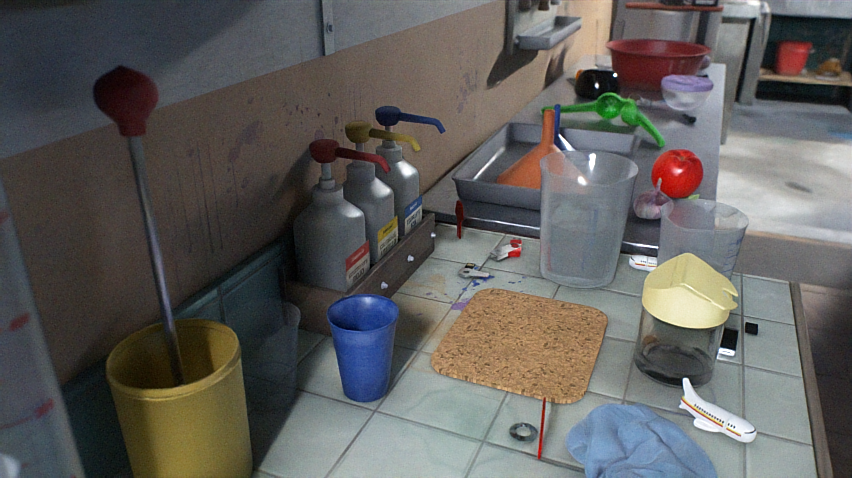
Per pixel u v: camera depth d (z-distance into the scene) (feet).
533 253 3.129
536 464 1.911
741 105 17.297
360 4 2.795
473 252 3.137
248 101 2.215
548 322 2.561
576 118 5.164
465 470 1.889
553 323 2.554
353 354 2.051
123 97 1.353
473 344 2.426
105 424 1.809
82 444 1.747
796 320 2.610
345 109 2.825
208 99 2.035
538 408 2.131
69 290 1.680
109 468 1.850
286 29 2.344
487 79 4.575
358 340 2.017
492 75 4.666
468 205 3.570
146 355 1.810
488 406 2.139
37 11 1.478
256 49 2.208
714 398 2.178
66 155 1.607
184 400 1.581
